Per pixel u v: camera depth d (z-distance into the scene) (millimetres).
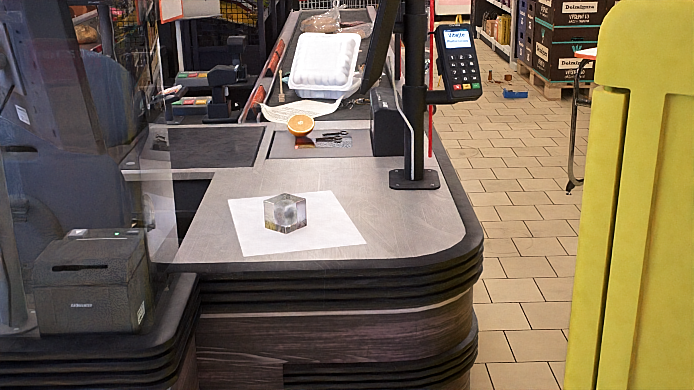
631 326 1249
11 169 1698
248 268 1453
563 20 6261
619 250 1226
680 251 1189
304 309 1491
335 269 1448
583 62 4091
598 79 1175
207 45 4187
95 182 1702
